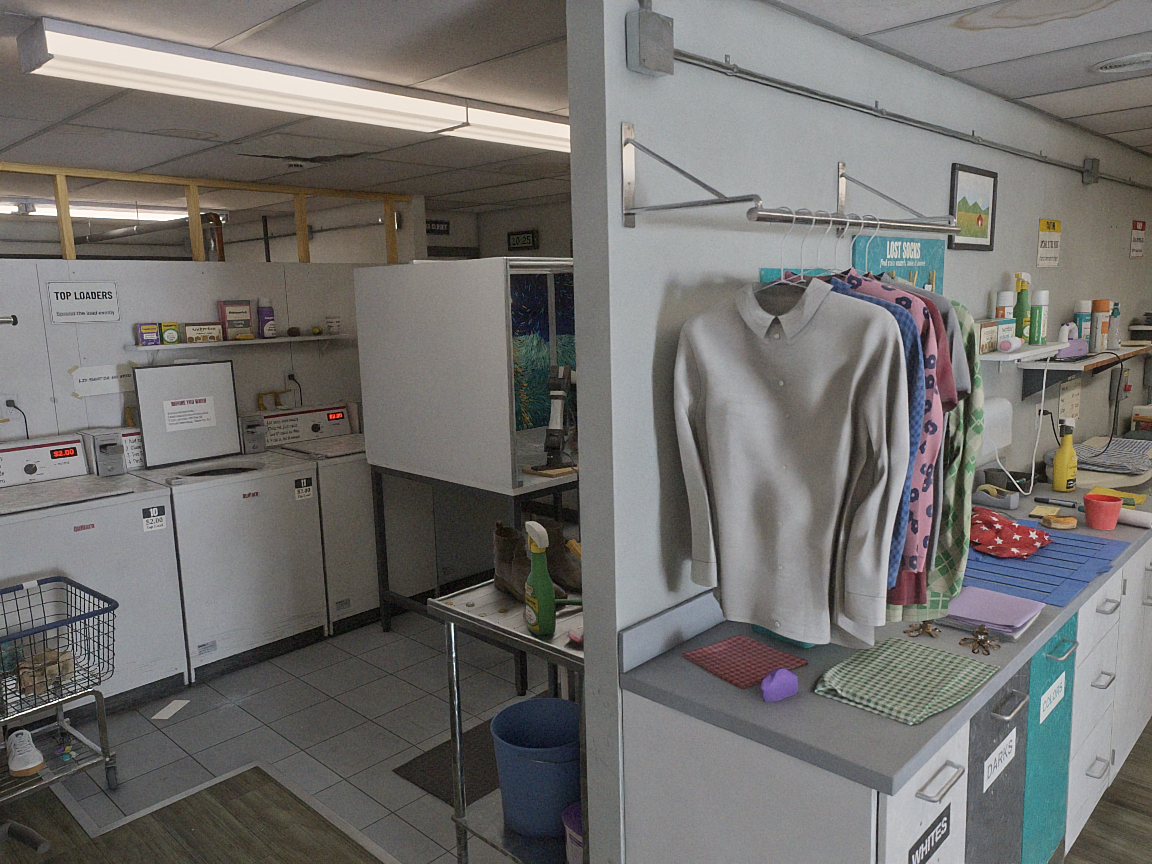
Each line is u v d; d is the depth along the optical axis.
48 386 4.078
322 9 1.945
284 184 4.820
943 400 1.615
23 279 3.969
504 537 2.455
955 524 1.757
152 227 5.253
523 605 2.289
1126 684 2.804
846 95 2.305
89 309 4.168
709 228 1.915
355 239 5.943
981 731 1.787
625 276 1.723
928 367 1.538
